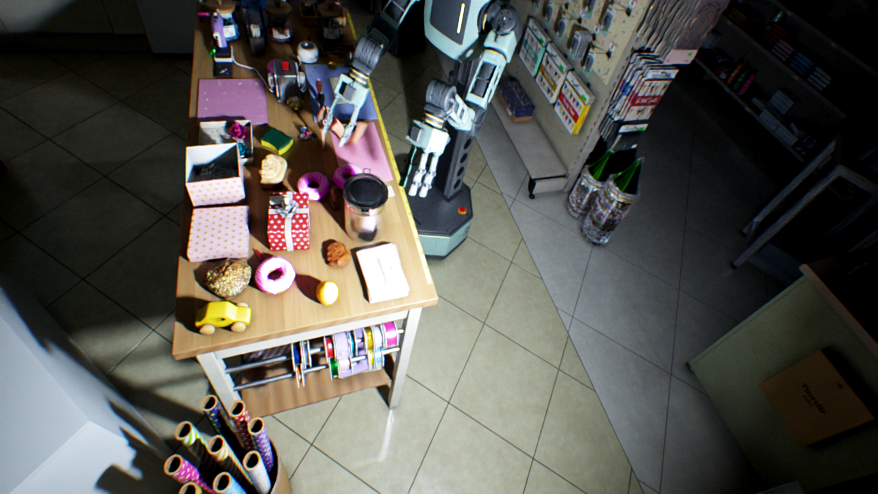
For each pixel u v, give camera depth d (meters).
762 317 1.903
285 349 1.677
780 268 2.780
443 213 2.326
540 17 3.009
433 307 2.270
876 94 3.382
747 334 1.977
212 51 1.727
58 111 2.561
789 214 2.541
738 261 2.871
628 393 2.196
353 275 1.235
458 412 1.967
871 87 3.518
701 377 2.239
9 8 2.583
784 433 1.869
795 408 1.766
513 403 2.044
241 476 1.279
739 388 2.044
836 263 1.709
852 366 1.605
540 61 2.988
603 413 2.104
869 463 1.589
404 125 3.129
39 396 1.008
